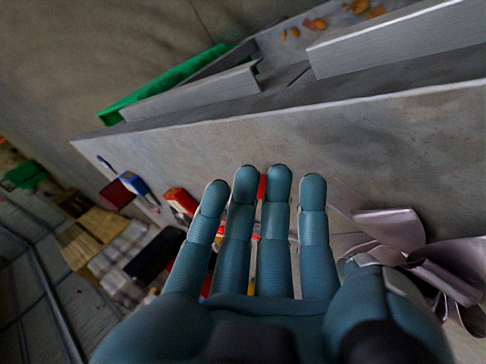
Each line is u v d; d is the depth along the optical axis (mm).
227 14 1004
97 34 1599
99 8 1406
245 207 142
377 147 133
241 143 198
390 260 190
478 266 127
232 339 51
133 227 6602
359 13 591
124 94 1990
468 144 107
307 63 286
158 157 321
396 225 151
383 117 119
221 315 82
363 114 123
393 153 130
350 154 146
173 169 323
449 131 107
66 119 3483
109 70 1846
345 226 202
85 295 8370
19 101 4313
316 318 87
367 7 574
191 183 324
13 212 13498
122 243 6108
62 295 8913
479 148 106
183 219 451
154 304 72
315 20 653
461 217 135
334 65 211
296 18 681
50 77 2631
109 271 5731
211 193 124
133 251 5407
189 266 115
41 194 14135
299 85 171
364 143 135
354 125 131
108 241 6796
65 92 2711
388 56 185
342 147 145
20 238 13650
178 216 454
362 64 199
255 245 363
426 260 136
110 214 8266
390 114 116
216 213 130
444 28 157
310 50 213
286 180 140
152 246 555
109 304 7457
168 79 803
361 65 200
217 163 245
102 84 2077
